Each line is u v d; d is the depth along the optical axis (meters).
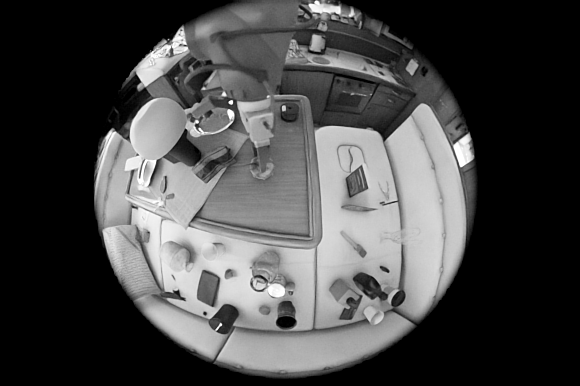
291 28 0.087
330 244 0.585
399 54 0.716
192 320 0.406
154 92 0.717
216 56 0.107
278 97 0.504
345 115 1.361
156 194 0.397
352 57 0.947
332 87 1.016
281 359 0.256
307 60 0.820
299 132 0.460
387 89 0.897
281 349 0.323
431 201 0.411
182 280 0.514
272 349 0.321
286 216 0.378
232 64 0.088
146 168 0.428
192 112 0.156
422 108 0.391
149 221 0.607
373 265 0.542
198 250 0.575
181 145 0.327
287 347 0.337
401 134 0.594
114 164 0.464
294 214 0.379
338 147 0.749
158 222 0.612
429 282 0.299
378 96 1.012
